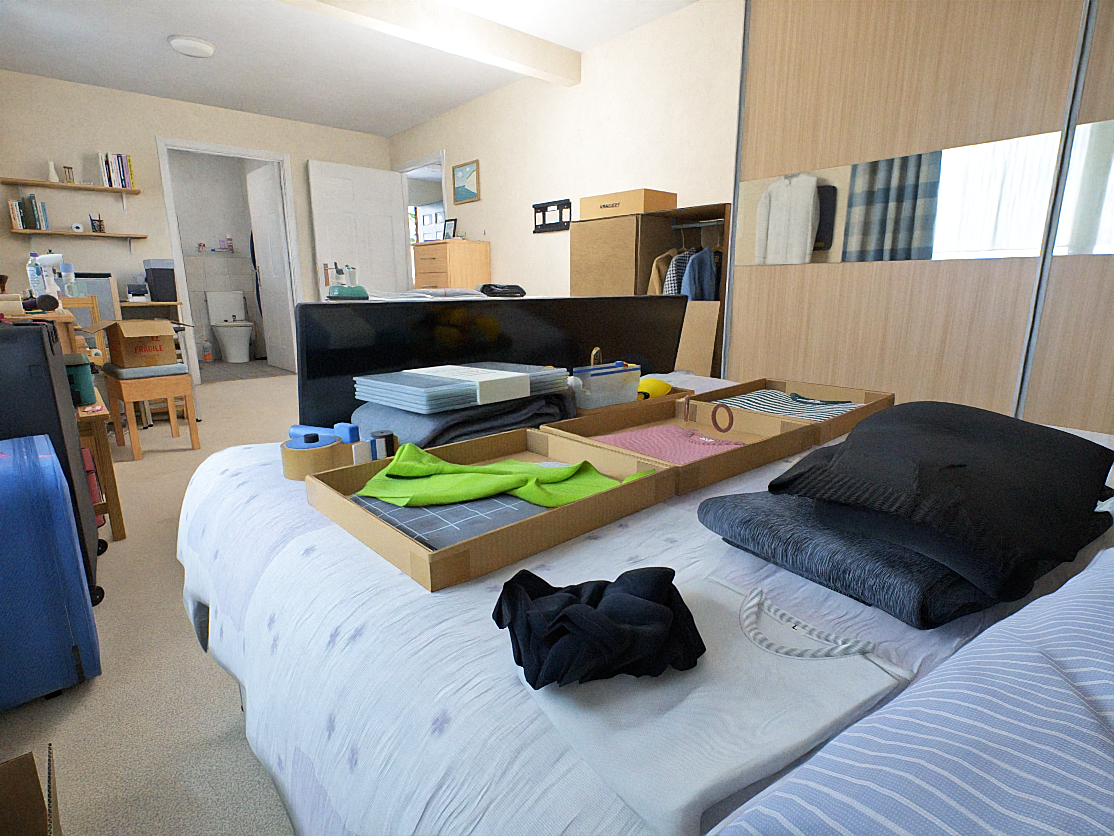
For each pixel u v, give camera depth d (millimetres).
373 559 617
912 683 431
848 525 551
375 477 792
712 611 506
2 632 1119
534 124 4203
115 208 4566
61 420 1431
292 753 523
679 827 296
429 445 989
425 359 1432
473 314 1491
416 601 535
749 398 1367
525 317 1623
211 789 1002
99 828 931
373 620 518
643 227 2932
